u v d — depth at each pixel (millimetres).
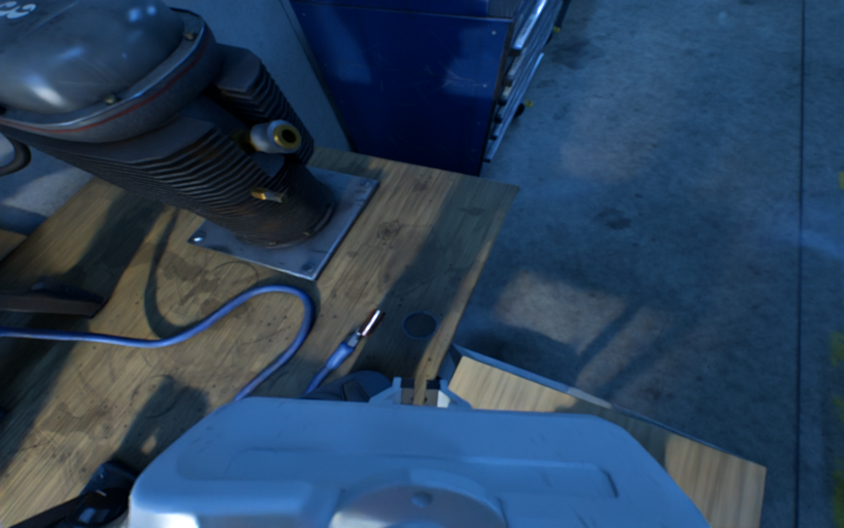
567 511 92
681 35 1886
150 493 86
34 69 158
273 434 123
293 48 830
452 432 130
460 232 431
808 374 1079
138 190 270
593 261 1320
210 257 448
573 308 1243
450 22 643
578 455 119
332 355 359
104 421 364
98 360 396
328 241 425
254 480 90
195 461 102
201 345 393
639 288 1255
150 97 183
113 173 227
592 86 1765
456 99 844
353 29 728
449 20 639
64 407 374
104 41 167
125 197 512
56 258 471
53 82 163
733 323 1169
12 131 215
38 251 479
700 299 1217
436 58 737
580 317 1226
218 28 638
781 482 963
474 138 983
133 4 176
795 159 1450
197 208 279
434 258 418
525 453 119
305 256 418
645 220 1381
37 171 483
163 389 374
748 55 1766
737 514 402
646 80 1749
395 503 89
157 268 448
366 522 89
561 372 1147
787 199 1367
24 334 326
